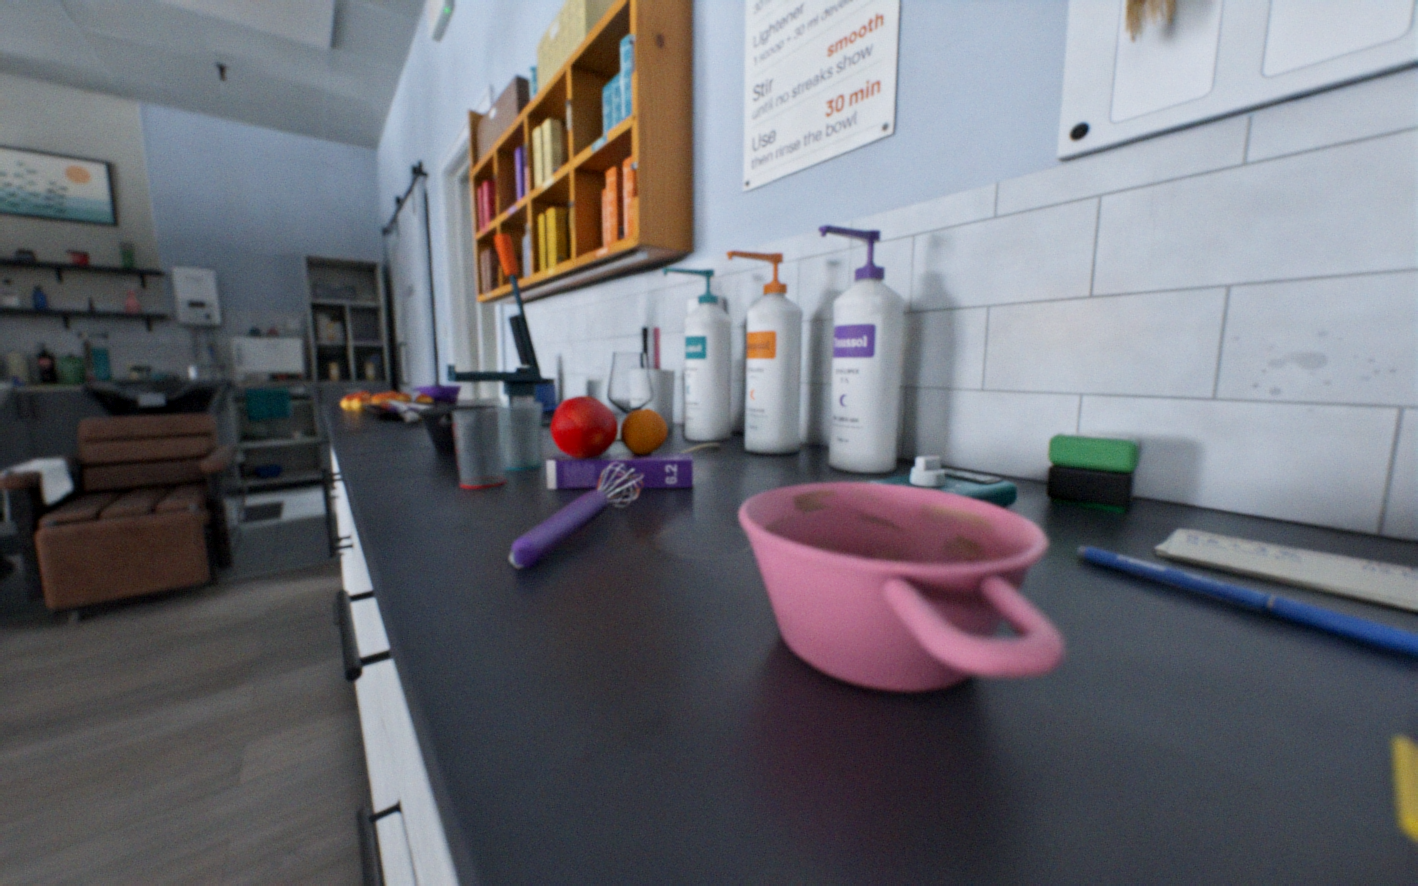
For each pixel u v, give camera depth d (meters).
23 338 3.659
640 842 0.144
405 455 0.752
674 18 0.984
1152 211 0.489
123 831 1.171
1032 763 0.173
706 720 0.194
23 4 2.820
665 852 0.141
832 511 0.300
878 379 0.609
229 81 3.593
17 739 1.458
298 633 2.030
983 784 0.164
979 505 0.262
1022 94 0.574
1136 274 0.502
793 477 0.606
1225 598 0.288
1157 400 0.496
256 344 4.130
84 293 3.811
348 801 1.251
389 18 2.935
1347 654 0.237
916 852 0.141
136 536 2.104
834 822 0.150
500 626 0.263
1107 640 0.249
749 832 0.147
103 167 3.794
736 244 0.967
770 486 0.562
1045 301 0.565
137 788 1.290
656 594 0.299
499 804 0.157
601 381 1.441
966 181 0.629
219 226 4.199
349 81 3.591
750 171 0.916
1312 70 0.401
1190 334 0.474
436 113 2.798
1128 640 0.249
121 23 2.979
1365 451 0.400
